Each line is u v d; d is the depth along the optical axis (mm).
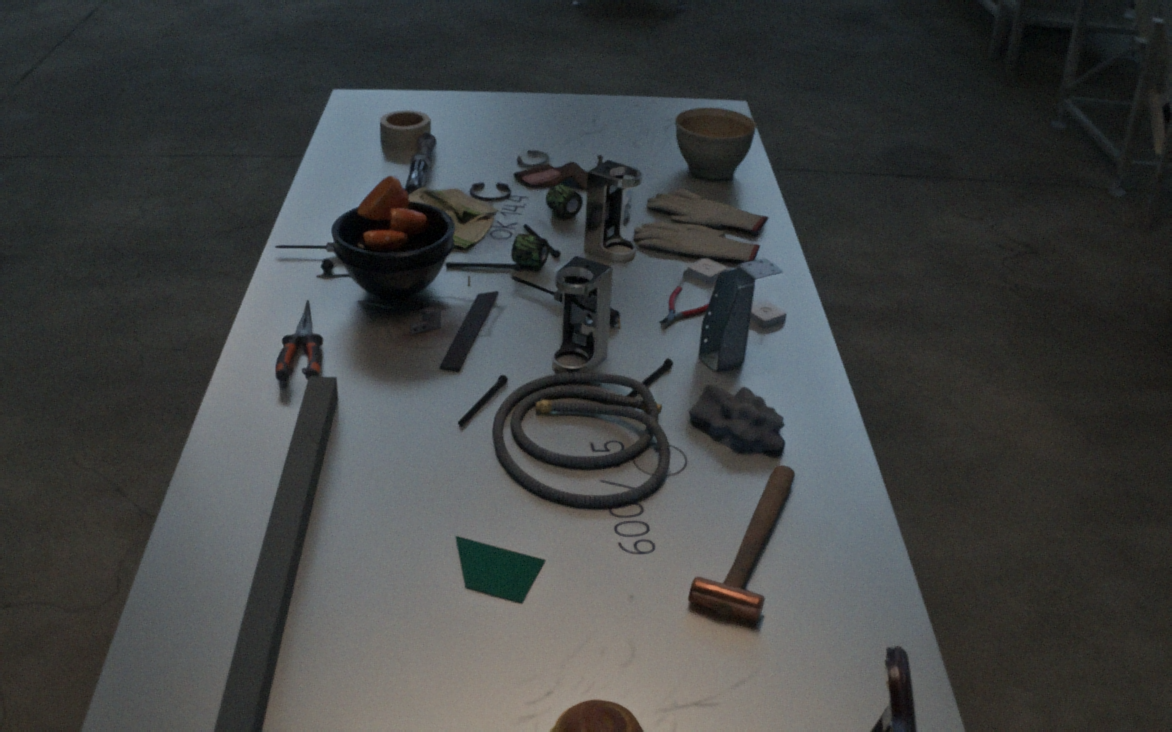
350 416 1731
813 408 1797
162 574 1440
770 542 1545
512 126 2640
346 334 1912
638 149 2563
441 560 1492
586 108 2746
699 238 2192
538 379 1804
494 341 1913
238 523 1527
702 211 2288
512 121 2664
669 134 2640
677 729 1284
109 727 1236
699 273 2097
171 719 1253
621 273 2111
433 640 1378
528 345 1907
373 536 1522
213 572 1450
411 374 1827
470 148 2532
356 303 1992
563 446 1696
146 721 1248
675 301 2040
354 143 2535
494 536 1533
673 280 2099
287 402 1752
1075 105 4974
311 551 1492
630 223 2272
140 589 1416
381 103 2729
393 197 1990
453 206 2234
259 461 1635
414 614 1412
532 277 2086
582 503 1582
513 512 1574
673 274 2117
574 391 1788
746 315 1834
